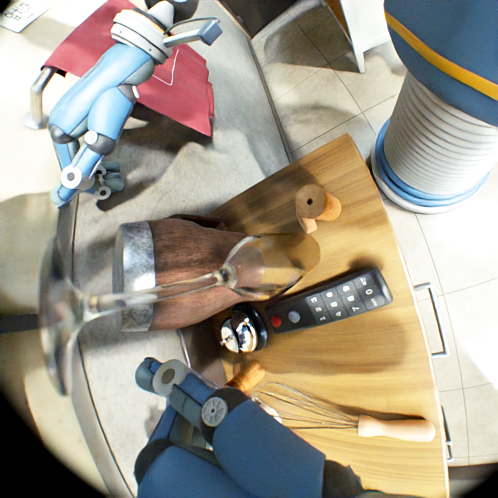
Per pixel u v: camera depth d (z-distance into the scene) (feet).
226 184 1.793
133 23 0.419
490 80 0.473
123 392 0.491
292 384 0.648
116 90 0.493
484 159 1.034
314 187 0.489
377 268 0.519
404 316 0.478
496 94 0.486
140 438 0.416
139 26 0.436
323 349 0.605
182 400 0.253
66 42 0.504
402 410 0.401
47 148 0.563
